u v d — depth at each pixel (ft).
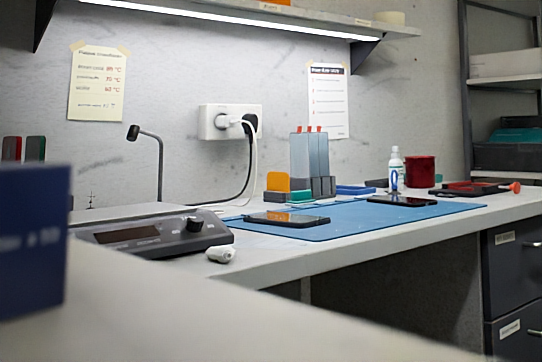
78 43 3.758
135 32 4.058
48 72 3.617
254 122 4.467
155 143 4.072
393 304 4.054
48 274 0.660
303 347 0.532
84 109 3.739
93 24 3.853
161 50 4.185
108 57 3.890
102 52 3.865
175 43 4.272
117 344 0.550
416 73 6.335
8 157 3.016
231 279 2.199
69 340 0.564
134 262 0.896
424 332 3.855
